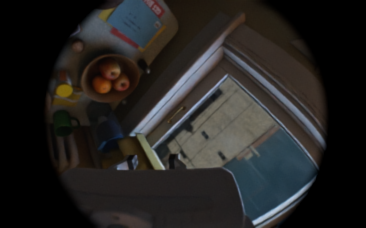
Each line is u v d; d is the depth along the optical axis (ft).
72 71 1.334
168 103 1.999
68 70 1.290
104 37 1.299
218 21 1.647
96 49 1.343
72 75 1.369
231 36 1.543
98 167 2.249
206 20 1.797
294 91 1.193
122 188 0.363
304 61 1.207
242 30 1.486
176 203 0.323
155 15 1.428
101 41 1.312
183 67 1.816
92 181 0.383
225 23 1.600
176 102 2.127
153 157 1.777
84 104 1.790
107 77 1.442
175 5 2.107
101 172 0.430
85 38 1.169
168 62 2.019
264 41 1.362
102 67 1.365
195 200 0.330
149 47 1.768
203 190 0.354
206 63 1.784
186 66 1.674
